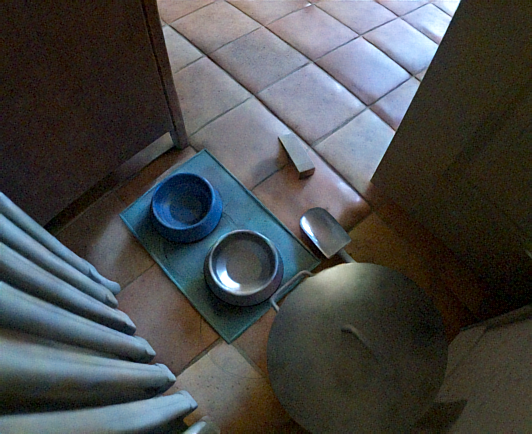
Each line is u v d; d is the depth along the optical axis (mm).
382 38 1162
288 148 960
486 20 423
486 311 849
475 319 841
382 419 477
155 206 855
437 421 552
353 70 1095
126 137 767
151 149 964
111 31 529
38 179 655
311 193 938
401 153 783
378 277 552
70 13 445
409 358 504
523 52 415
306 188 942
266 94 1041
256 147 977
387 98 1062
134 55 608
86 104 615
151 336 799
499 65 462
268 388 773
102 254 858
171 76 721
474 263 853
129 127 750
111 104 662
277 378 498
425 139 700
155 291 836
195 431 474
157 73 686
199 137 981
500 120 550
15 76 455
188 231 840
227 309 826
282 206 922
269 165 960
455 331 830
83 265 635
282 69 1080
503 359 542
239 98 1033
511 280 781
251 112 1016
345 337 511
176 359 784
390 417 479
